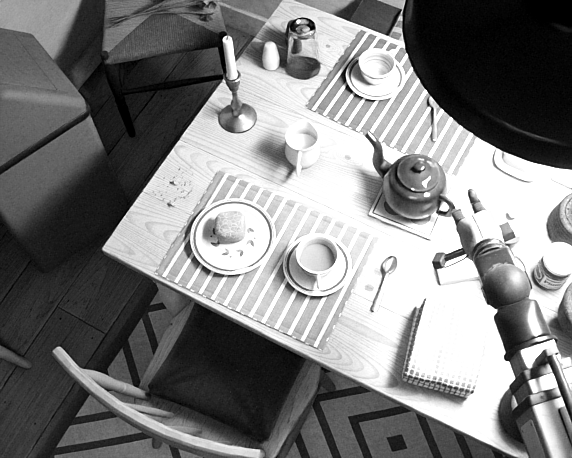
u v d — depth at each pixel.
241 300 1.620
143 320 2.405
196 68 2.867
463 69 0.756
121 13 2.414
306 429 2.238
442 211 1.649
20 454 2.216
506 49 0.743
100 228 2.498
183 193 1.744
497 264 1.163
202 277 1.646
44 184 2.133
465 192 1.730
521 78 0.734
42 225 2.269
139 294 2.452
